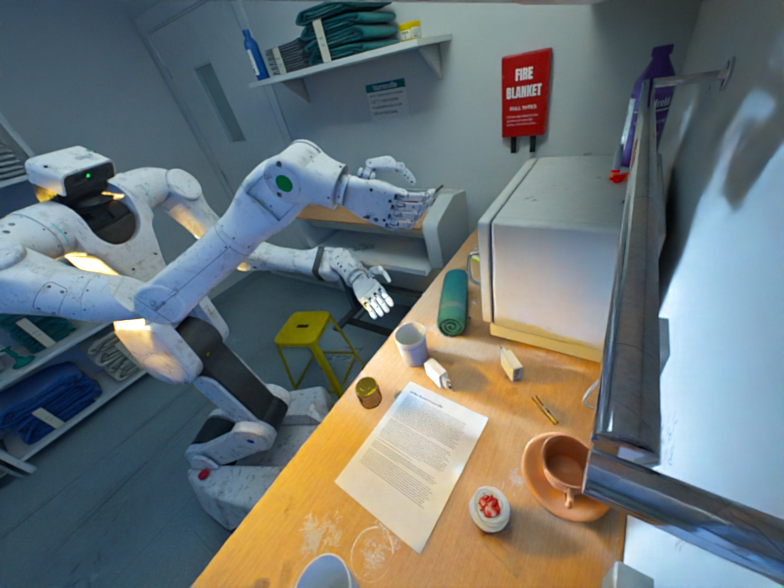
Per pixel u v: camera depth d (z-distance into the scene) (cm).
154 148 239.6
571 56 111.5
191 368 90.2
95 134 211.5
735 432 24.3
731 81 44.8
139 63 223.7
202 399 209.7
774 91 30.3
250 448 117.9
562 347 75.7
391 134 166.3
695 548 26.6
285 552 55.5
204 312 96.3
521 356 80.0
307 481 64.7
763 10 38.0
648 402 9.4
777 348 21.4
